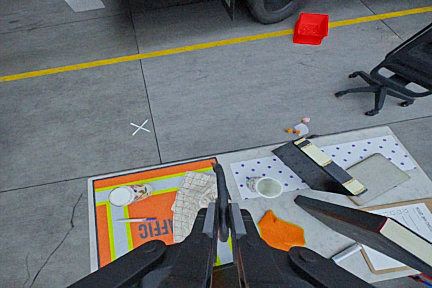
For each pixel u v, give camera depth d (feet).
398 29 5.374
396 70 3.317
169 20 6.059
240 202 1.510
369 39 5.279
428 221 1.378
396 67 3.266
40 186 4.071
